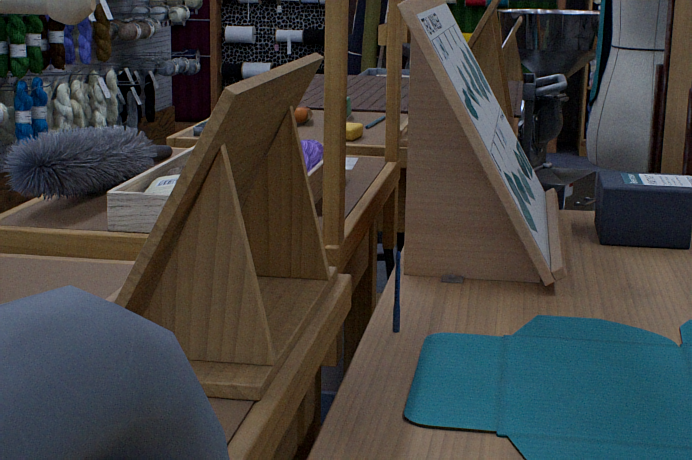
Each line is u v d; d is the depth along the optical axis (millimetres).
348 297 1074
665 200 1364
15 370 120
